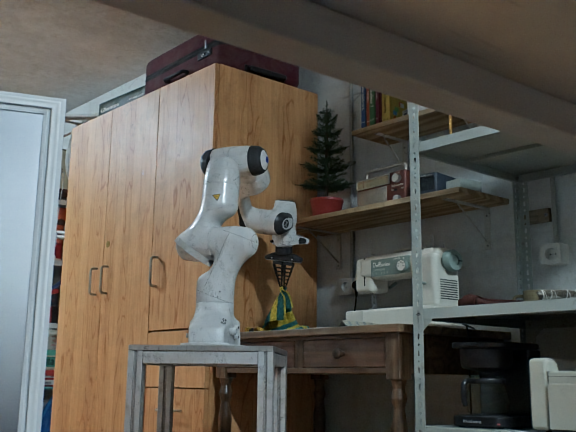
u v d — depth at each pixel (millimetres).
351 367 2528
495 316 2410
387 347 2395
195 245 2432
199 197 3211
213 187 2468
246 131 3319
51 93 5234
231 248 2389
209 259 2446
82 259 3861
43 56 4627
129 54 4580
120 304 3535
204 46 3471
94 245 3794
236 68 3395
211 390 3010
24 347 1522
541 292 2060
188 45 3579
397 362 2358
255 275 3230
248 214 2933
